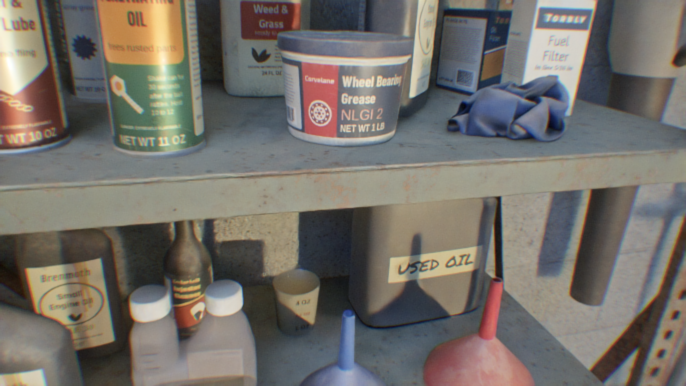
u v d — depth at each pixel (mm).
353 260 722
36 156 332
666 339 516
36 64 325
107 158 334
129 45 308
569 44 498
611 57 780
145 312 424
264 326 701
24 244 548
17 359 401
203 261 622
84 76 486
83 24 467
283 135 408
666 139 449
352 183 343
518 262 982
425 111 521
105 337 619
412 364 640
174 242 616
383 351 662
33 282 561
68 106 475
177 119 335
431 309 717
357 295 719
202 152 356
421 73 483
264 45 530
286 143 386
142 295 434
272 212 335
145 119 327
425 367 621
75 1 459
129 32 305
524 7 508
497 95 416
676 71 735
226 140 387
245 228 786
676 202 1043
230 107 500
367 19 453
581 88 862
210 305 439
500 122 424
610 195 828
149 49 311
